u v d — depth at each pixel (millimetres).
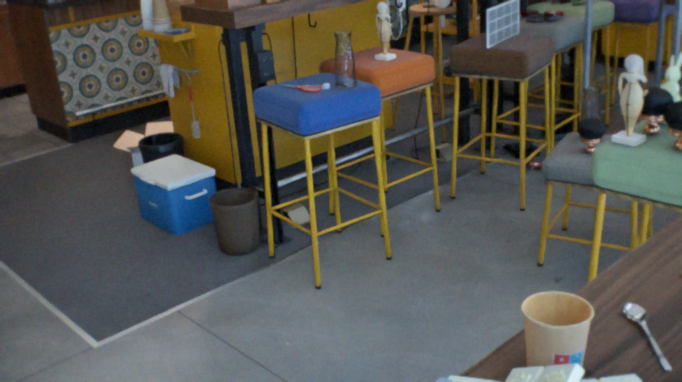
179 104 3956
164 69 3859
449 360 2490
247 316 2838
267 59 3071
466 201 3677
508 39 3476
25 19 4966
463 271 3038
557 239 3235
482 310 2759
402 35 6892
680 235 919
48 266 3343
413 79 3253
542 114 4870
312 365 2520
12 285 3198
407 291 2924
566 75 4827
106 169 4488
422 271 3063
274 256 3266
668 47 4536
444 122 4133
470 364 2461
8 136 5297
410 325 2702
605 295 805
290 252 3305
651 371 679
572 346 657
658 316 760
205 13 2992
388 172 4110
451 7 4408
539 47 3379
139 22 5136
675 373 673
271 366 2531
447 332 2643
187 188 3514
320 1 3117
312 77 3066
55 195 4151
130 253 3408
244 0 2919
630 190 2040
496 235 3314
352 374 2458
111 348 2698
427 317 2743
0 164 4720
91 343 2734
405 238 3351
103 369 2580
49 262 3380
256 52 3057
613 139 2083
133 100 5168
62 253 3458
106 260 3359
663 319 754
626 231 3257
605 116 4541
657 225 3287
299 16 3803
